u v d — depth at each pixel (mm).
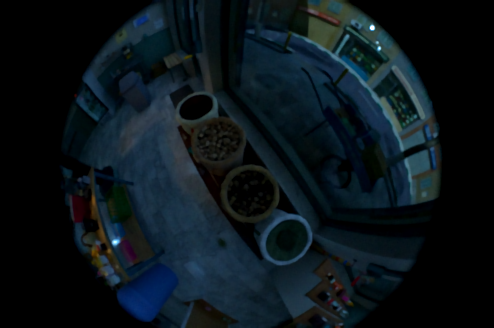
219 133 786
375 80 3245
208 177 1063
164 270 807
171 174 1270
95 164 978
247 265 1092
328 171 1550
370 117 2429
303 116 1766
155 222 1072
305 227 696
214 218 1211
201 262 1030
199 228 1155
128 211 860
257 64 2099
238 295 925
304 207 906
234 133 815
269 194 769
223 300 862
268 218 799
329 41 3952
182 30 1029
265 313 806
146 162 1251
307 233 683
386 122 2967
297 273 814
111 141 1199
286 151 1020
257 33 2580
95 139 1083
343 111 1221
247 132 1022
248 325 647
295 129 1661
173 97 1578
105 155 1104
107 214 853
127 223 814
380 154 741
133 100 1124
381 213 430
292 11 3079
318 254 894
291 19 4120
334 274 690
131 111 1423
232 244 1153
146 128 1377
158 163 1278
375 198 1581
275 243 682
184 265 975
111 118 1309
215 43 568
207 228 1168
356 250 378
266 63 2165
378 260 198
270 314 797
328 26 2725
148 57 1194
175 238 1068
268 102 1745
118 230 729
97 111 840
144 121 1403
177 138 1401
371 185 875
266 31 3744
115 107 1355
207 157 727
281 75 2060
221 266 1051
